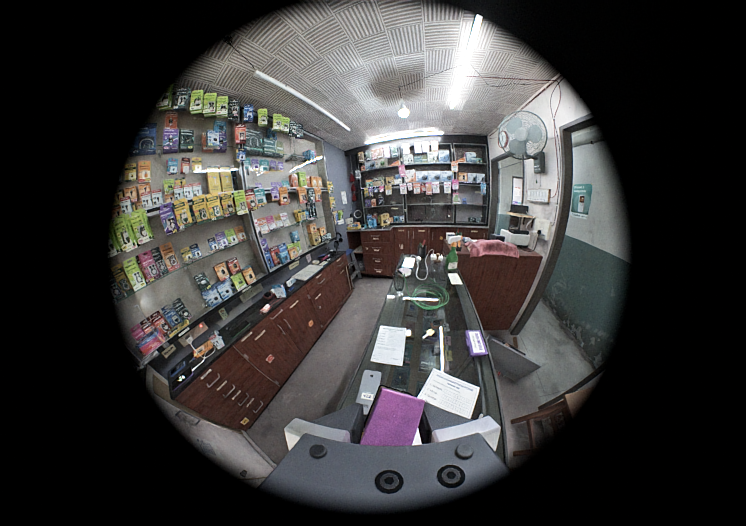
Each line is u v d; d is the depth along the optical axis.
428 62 0.390
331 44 0.262
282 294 0.964
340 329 1.513
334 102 0.819
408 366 0.327
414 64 0.426
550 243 0.599
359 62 0.422
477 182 1.604
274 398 0.691
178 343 0.298
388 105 0.932
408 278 0.789
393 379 0.296
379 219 2.250
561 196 0.433
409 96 0.786
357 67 0.464
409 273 0.795
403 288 0.705
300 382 0.881
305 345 1.124
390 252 2.239
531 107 0.379
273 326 0.832
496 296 0.972
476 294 1.041
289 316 0.989
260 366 0.655
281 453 0.293
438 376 0.278
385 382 0.290
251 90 0.399
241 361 0.539
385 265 2.364
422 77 0.539
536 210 0.732
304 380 0.905
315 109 0.864
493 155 1.266
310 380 0.912
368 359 0.366
